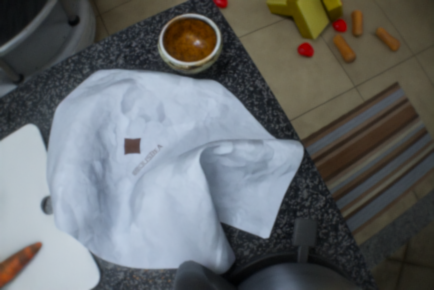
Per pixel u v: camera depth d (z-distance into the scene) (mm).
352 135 1318
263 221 408
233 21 1432
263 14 1446
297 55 1401
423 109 1365
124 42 463
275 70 1381
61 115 386
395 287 1179
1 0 944
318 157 1293
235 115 434
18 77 1103
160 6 1444
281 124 439
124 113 397
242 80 452
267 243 404
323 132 1319
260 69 1380
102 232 376
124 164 413
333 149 1302
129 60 456
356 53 1416
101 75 421
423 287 1177
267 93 449
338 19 1419
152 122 406
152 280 389
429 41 1459
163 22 472
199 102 411
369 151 1305
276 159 379
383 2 1500
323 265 380
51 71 450
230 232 406
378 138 1319
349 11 1472
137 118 401
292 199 417
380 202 1255
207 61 402
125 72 411
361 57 1413
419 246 1220
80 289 374
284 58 1396
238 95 447
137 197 381
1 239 383
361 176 1279
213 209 348
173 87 401
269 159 375
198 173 330
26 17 924
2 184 400
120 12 1434
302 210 414
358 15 1404
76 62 454
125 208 404
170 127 415
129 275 389
